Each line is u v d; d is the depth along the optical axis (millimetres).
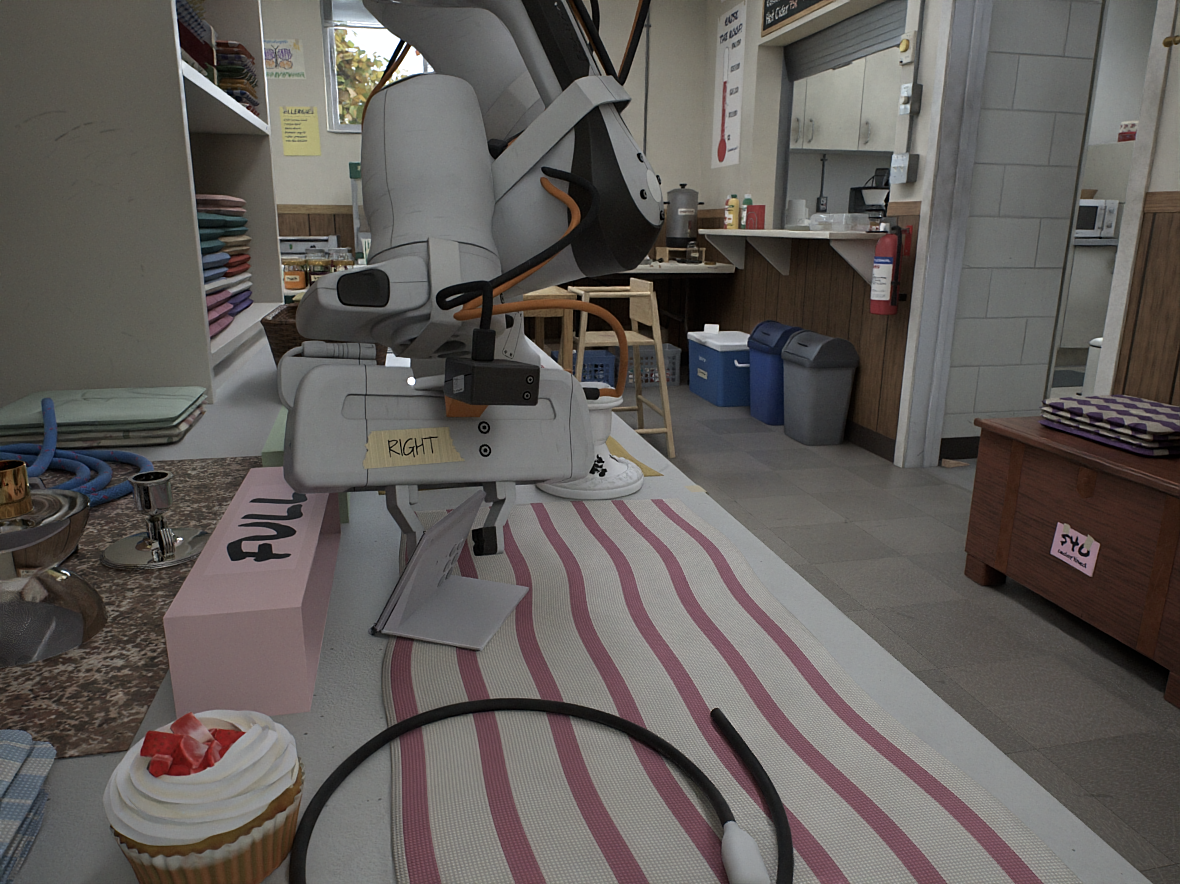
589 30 586
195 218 1014
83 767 356
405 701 406
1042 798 343
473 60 783
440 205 517
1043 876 299
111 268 1001
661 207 588
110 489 689
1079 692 1774
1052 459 2022
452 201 520
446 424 515
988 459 2246
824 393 3683
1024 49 3155
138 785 278
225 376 1214
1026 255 3384
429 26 770
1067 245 3479
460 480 515
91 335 1014
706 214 5452
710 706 406
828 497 3043
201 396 994
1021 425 2185
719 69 5126
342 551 595
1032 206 3333
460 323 498
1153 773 1509
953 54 3017
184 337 1039
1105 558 1879
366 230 5167
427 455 504
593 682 426
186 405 910
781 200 4889
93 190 975
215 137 1641
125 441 858
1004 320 3438
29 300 990
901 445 3416
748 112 4747
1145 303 2269
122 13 937
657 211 579
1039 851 311
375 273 492
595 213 530
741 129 4853
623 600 520
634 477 732
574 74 547
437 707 402
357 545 606
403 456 496
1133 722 1666
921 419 3379
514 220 576
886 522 2791
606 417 729
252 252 1710
